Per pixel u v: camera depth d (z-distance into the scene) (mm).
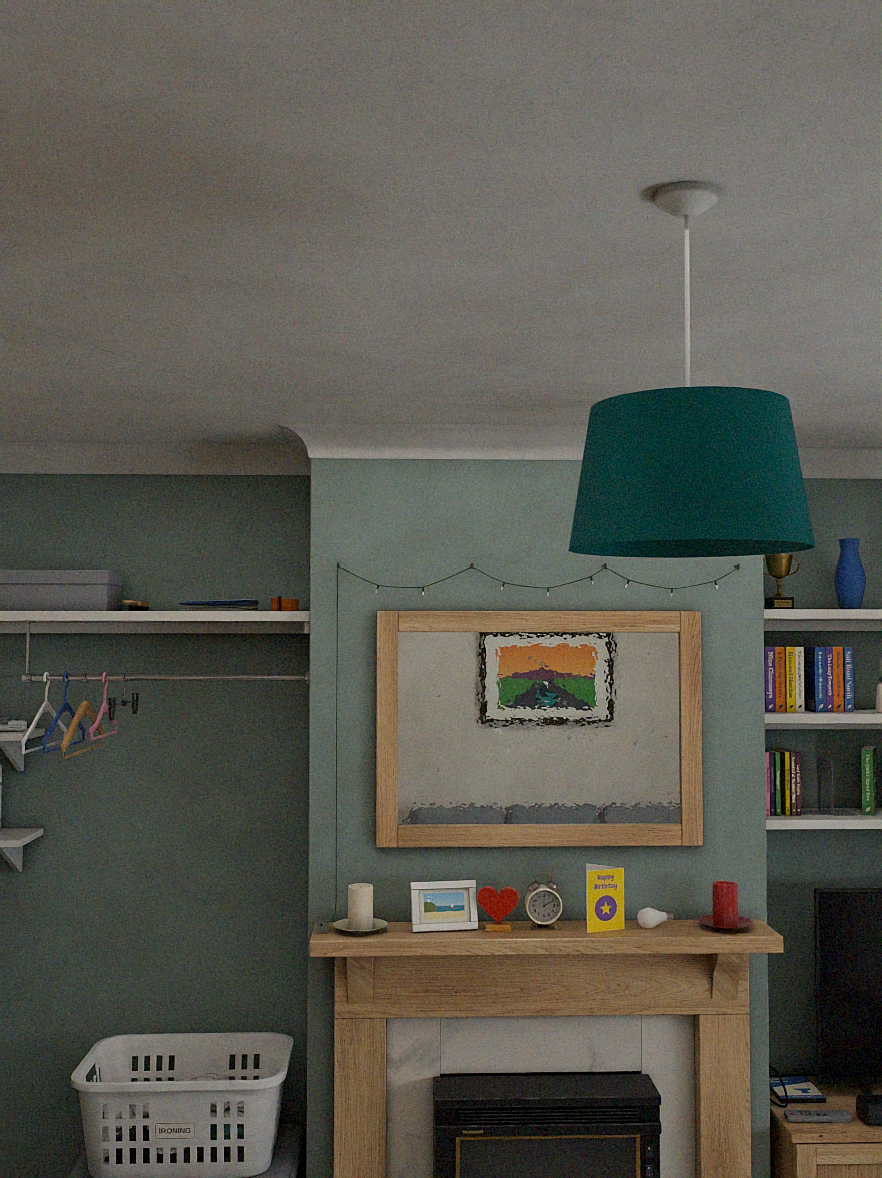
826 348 2408
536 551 3333
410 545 3321
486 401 2945
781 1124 3279
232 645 3637
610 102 1306
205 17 1129
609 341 2351
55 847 3591
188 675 3339
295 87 1271
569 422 3229
